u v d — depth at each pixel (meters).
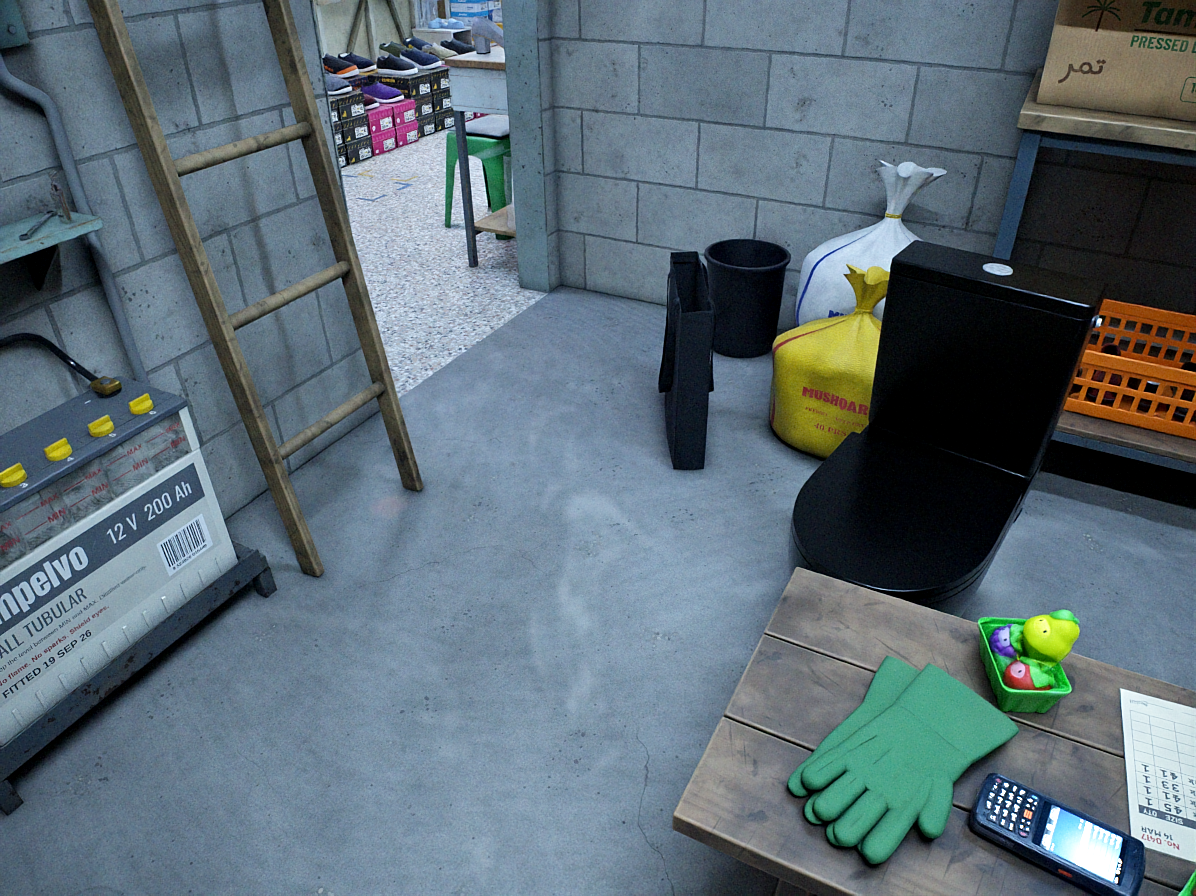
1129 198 2.020
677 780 1.315
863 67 2.169
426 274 3.126
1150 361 2.011
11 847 1.210
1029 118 1.521
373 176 4.290
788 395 2.011
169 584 1.468
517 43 2.519
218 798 1.289
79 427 1.326
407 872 1.189
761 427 2.194
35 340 1.370
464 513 1.901
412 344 2.631
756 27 2.246
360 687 1.480
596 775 1.325
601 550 1.788
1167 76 1.461
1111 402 1.860
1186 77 1.448
